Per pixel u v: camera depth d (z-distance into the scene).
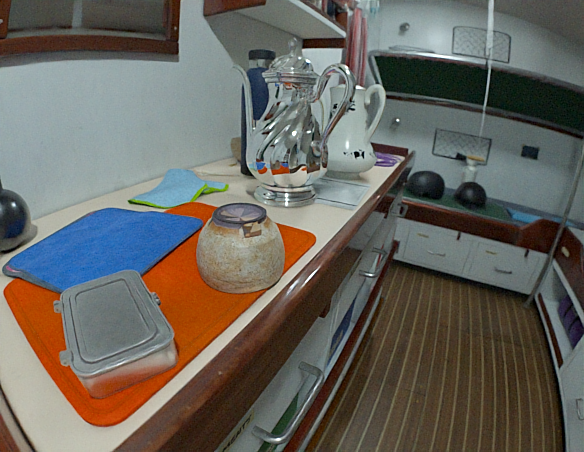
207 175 0.644
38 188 0.380
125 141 0.519
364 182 0.649
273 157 0.431
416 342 1.292
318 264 0.257
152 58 0.511
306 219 0.437
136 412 0.143
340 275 0.314
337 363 0.585
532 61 1.478
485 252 1.586
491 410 0.886
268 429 0.311
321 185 0.601
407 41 1.884
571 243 1.148
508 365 1.093
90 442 0.115
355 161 0.603
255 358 0.168
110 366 0.140
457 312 1.490
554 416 0.764
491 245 1.559
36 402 0.126
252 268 0.249
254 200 0.503
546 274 1.391
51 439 0.107
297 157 0.433
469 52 1.696
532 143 1.695
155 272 0.279
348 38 1.318
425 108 2.019
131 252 0.300
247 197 0.515
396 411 0.947
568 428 0.621
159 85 0.551
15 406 0.115
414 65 1.575
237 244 0.245
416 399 0.992
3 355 0.149
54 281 0.234
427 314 1.484
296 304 0.212
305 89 0.425
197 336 0.206
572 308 1.084
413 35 1.844
